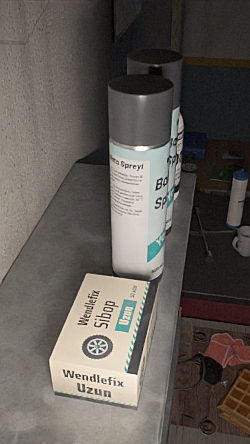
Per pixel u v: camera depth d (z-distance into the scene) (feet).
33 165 2.098
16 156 1.900
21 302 1.770
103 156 3.502
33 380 1.482
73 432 1.336
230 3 9.435
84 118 2.863
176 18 7.824
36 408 1.400
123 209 1.624
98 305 1.523
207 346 5.225
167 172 1.590
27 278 1.883
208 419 4.464
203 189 8.995
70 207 2.321
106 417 1.375
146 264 1.748
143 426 1.351
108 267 1.939
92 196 2.407
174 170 1.946
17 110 1.863
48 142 2.263
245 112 10.611
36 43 1.986
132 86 1.439
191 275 5.834
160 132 1.464
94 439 1.319
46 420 1.367
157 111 1.417
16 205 1.954
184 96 10.667
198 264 6.011
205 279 5.772
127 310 1.504
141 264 1.742
